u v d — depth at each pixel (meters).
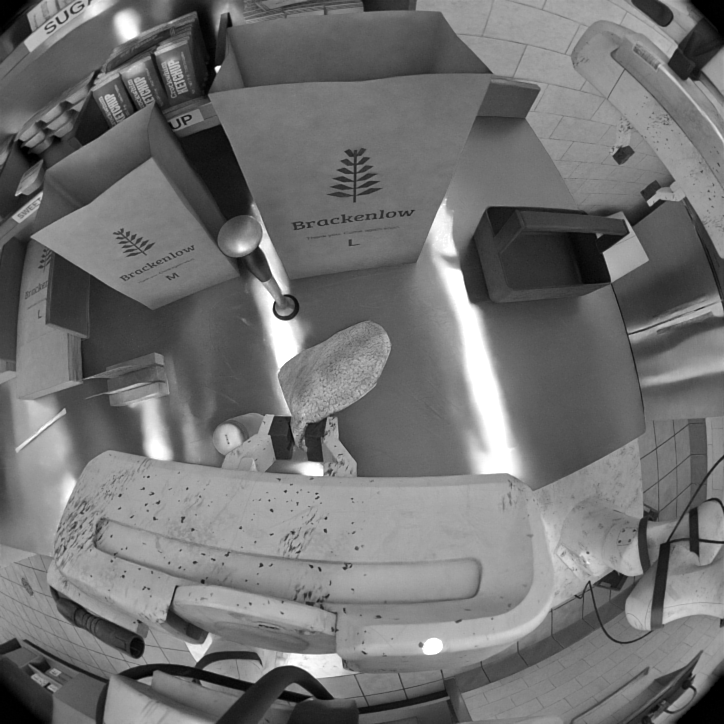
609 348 0.486
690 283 0.850
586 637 1.025
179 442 0.453
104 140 0.240
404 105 0.199
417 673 1.155
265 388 0.468
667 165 0.145
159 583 0.083
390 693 1.127
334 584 0.093
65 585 0.078
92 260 0.300
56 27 0.071
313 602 0.085
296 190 0.287
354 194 0.307
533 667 0.999
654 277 1.055
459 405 0.468
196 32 0.241
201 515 0.110
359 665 0.074
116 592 0.075
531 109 0.576
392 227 0.385
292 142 0.224
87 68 0.234
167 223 0.310
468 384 0.473
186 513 0.110
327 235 0.382
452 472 0.454
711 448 1.153
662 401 1.125
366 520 0.112
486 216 0.436
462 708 0.878
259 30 0.188
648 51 0.063
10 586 1.061
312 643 0.085
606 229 0.358
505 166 0.537
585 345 0.486
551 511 0.616
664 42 0.220
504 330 0.486
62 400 0.456
